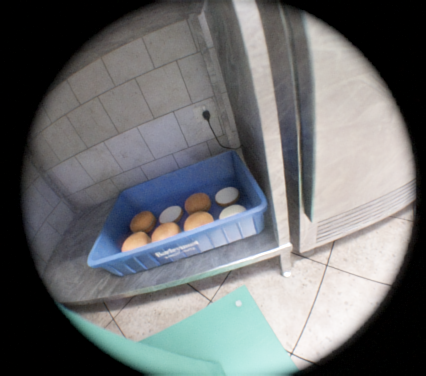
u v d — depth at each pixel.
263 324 0.477
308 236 0.474
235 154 0.703
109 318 0.627
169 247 0.476
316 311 0.466
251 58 0.212
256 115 0.271
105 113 0.786
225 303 0.559
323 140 0.257
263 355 0.412
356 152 0.279
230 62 0.542
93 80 0.695
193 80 0.770
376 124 0.252
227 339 0.471
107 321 0.618
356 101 0.227
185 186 0.795
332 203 0.343
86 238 0.774
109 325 0.602
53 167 0.884
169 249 0.473
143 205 0.815
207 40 0.683
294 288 0.540
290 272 0.575
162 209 0.761
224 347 0.456
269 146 0.289
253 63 0.216
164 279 0.490
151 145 0.914
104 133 0.838
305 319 0.460
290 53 0.221
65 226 0.964
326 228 0.461
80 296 0.514
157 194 0.795
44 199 0.868
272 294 0.548
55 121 0.754
